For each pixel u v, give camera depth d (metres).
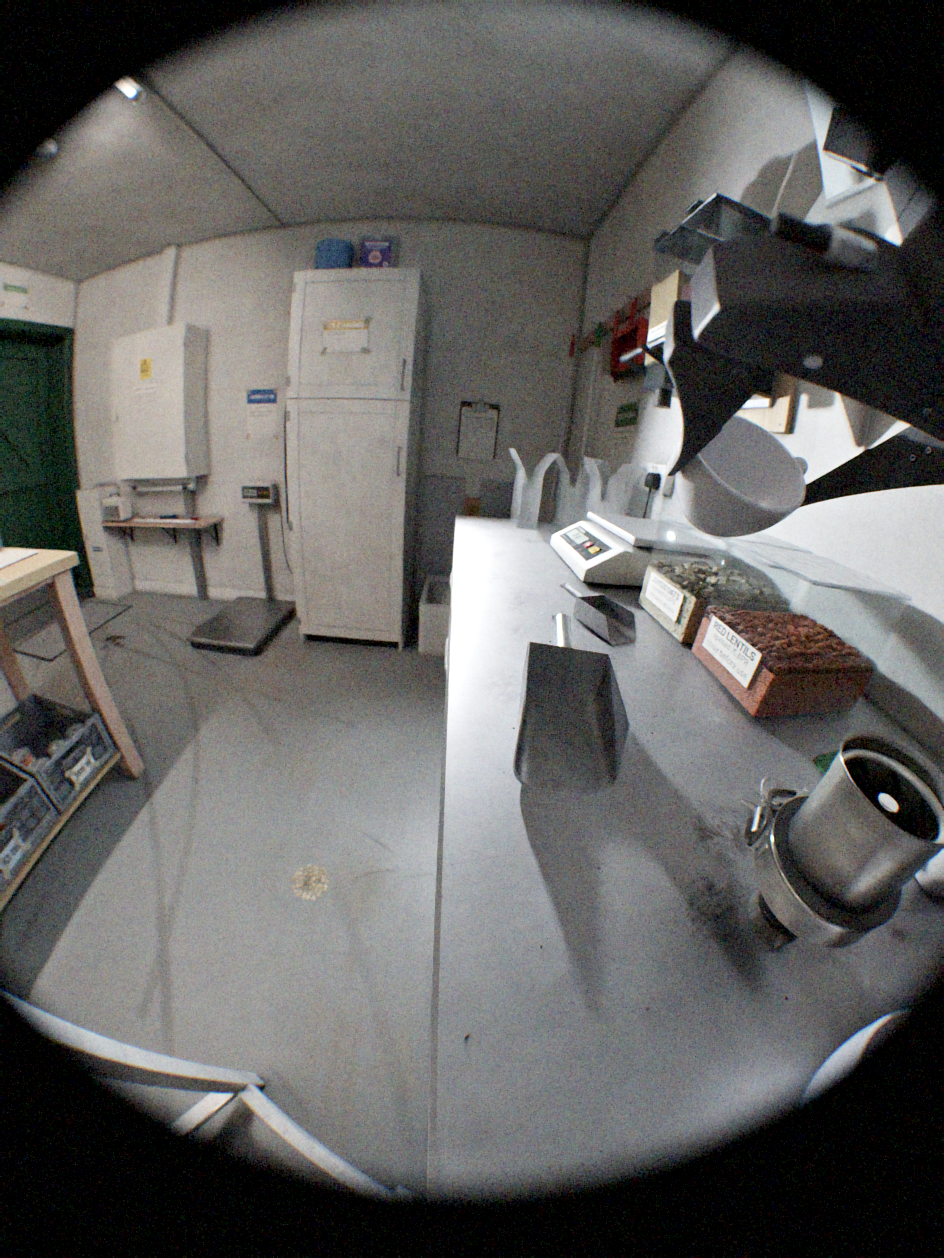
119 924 0.547
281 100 0.602
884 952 0.092
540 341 1.857
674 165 0.716
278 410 1.970
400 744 1.411
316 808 1.083
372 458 1.638
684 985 0.122
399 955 0.693
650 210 0.937
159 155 0.680
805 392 0.500
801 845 0.125
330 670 1.823
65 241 0.947
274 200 1.255
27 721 0.791
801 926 0.103
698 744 0.308
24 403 1.484
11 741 0.707
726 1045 0.084
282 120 0.708
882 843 0.084
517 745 0.268
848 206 0.266
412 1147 0.260
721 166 0.526
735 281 0.069
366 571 1.850
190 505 2.119
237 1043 0.400
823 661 0.331
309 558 1.817
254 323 1.756
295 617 2.310
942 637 0.267
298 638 2.075
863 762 0.136
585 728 0.326
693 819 0.230
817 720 0.332
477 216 1.519
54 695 1.221
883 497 0.366
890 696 0.339
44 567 0.639
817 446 0.491
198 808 0.976
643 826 0.228
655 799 0.250
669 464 0.208
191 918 0.648
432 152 1.005
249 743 1.293
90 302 1.529
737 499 0.173
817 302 0.054
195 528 2.203
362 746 1.376
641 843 0.215
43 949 0.367
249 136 0.753
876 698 0.363
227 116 0.606
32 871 0.534
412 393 1.578
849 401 0.374
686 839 0.214
